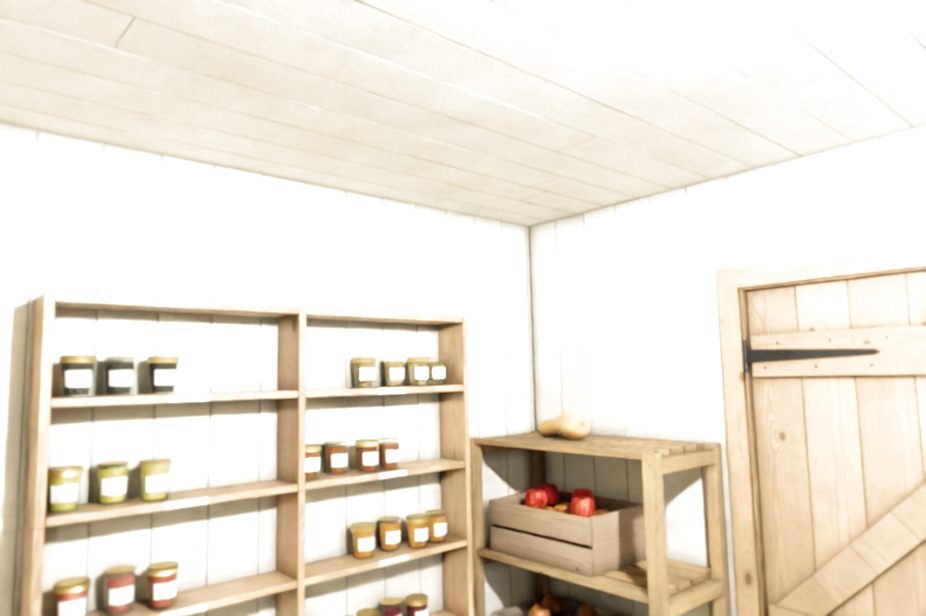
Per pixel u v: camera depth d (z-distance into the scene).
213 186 1.807
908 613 1.619
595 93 1.397
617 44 1.191
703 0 1.056
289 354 1.824
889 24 1.141
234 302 1.814
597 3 1.057
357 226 2.106
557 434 2.201
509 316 2.528
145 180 1.689
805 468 1.819
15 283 1.483
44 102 1.386
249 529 1.783
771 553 1.876
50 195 1.545
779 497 1.868
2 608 1.413
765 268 1.899
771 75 1.330
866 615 1.687
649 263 2.214
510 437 2.295
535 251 2.617
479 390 2.389
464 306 2.379
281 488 1.713
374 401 2.086
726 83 1.362
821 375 1.783
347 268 2.066
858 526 1.712
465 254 2.406
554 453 2.486
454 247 2.374
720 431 1.992
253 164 1.811
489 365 2.434
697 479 2.040
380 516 2.061
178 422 1.688
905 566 1.629
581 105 1.459
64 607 1.405
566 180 2.022
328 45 1.173
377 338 2.116
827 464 1.777
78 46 1.158
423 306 2.254
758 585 1.875
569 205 2.322
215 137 1.605
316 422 1.946
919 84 1.387
